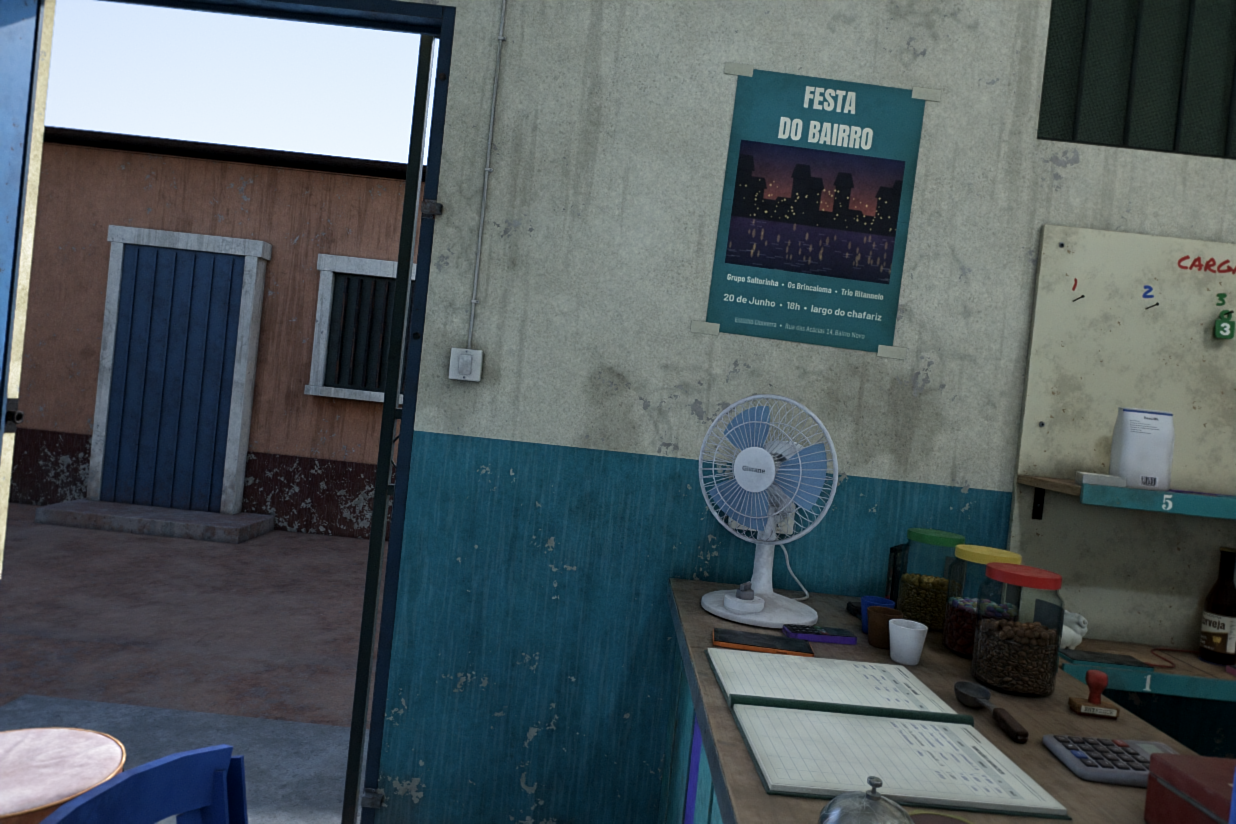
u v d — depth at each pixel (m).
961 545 1.406
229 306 6.034
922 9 1.730
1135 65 1.788
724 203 1.732
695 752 1.269
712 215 1.733
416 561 1.740
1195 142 1.814
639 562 1.741
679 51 1.730
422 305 1.735
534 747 1.745
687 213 1.733
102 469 6.040
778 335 1.735
